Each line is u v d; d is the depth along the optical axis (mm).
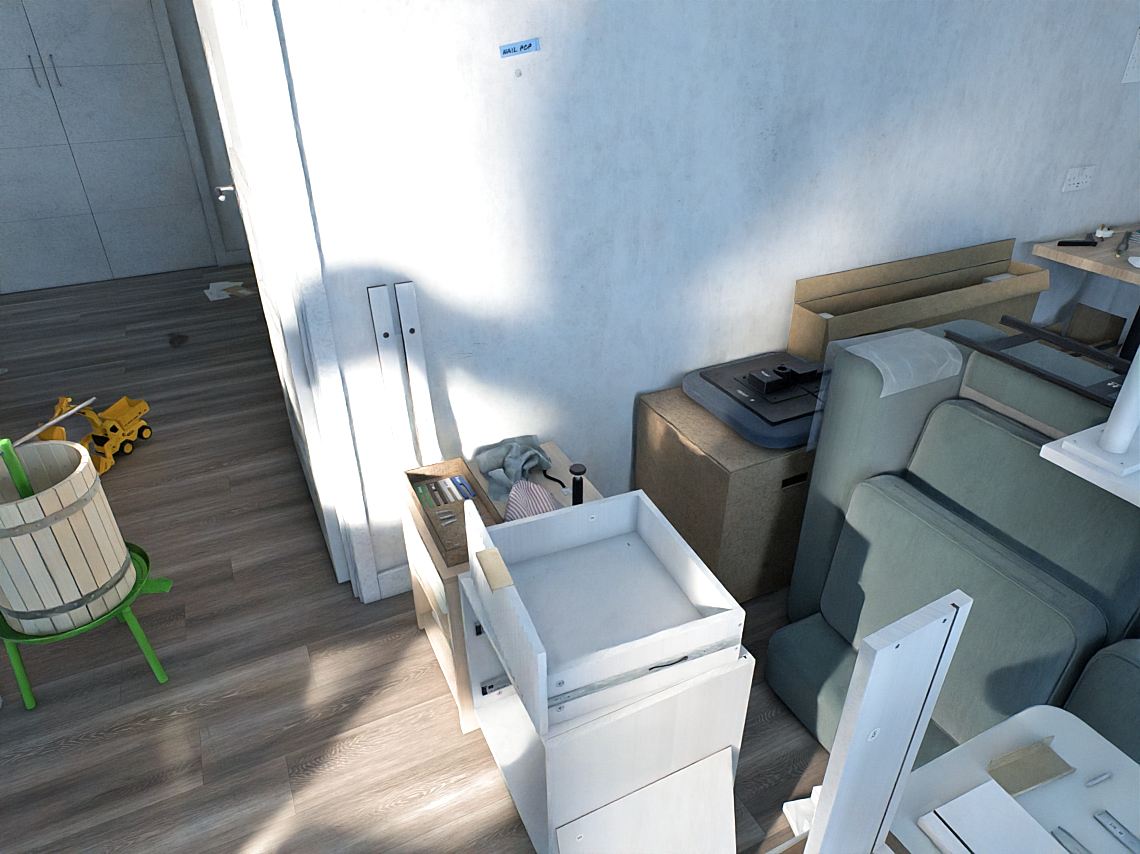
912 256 2560
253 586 2250
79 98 4201
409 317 1817
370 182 1657
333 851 1552
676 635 1179
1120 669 1219
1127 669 1212
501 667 1633
